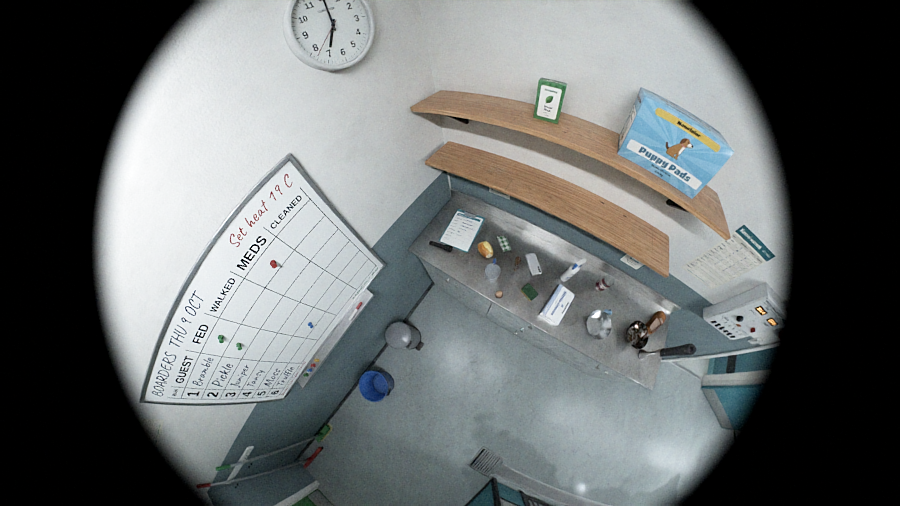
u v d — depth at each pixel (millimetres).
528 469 1078
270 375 704
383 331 1659
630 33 225
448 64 673
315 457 1261
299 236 640
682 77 206
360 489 1080
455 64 658
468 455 1248
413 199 1165
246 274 495
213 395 408
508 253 1243
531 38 421
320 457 1266
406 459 1273
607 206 716
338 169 668
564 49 393
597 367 910
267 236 526
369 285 1160
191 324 330
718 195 311
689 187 311
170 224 237
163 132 146
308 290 777
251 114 325
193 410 310
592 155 462
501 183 855
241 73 240
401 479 1155
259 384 647
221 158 311
